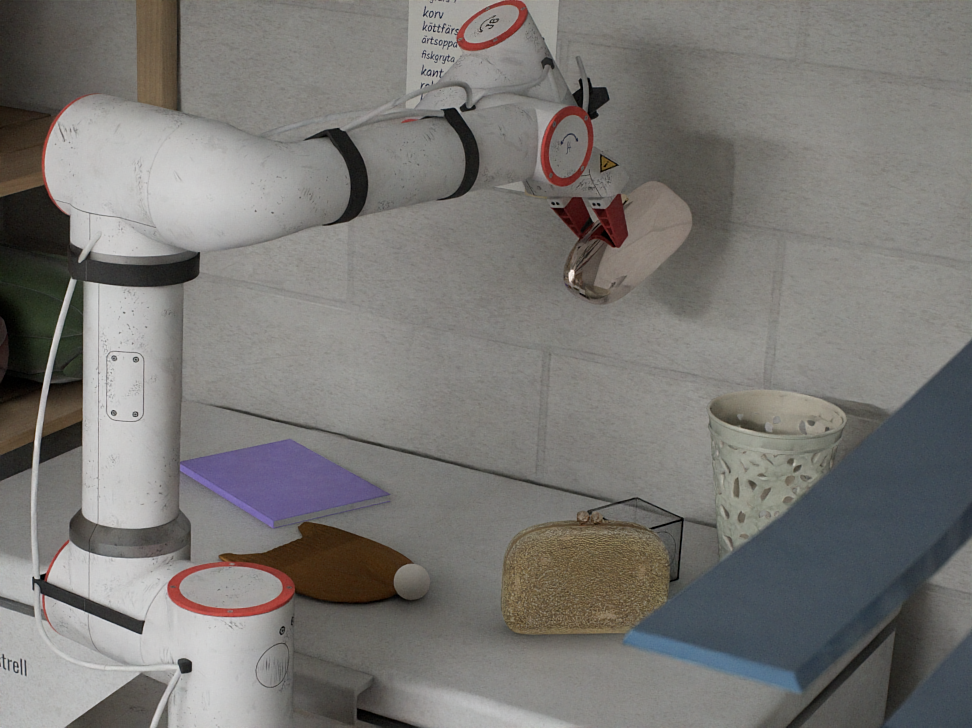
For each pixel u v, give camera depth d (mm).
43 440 3287
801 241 2541
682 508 2733
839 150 2483
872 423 2562
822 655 487
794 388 2602
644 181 2625
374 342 2908
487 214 2756
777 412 2426
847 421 2578
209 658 1941
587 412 2765
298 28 2823
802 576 526
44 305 2891
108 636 2025
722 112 2545
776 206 2544
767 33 2487
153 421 1982
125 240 1905
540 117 2088
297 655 2268
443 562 2491
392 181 1936
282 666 1972
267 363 3015
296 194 1850
